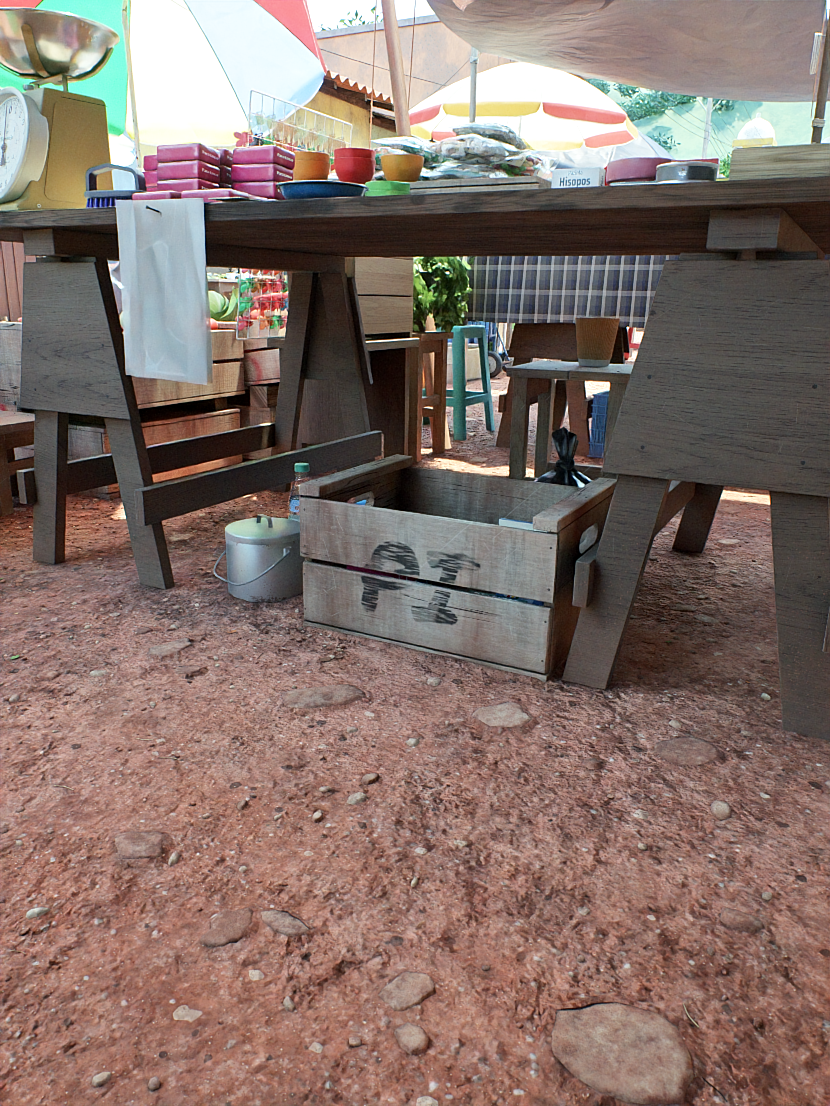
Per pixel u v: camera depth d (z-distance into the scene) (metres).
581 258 2.918
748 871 0.871
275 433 2.471
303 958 0.747
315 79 3.866
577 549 1.326
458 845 0.904
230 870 0.860
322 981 0.722
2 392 2.409
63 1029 0.671
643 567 1.203
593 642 1.258
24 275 1.604
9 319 7.168
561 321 2.997
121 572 1.757
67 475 1.837
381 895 0.825
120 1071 0.633
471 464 2.992
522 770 1.049
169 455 2.103
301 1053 0.653
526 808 0.973
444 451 3.195
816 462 1.038
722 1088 0.630
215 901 0.814
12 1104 0.606
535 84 5.533
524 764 1.064
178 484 1.672
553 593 1.246
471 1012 0.691
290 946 0.760
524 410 1.918
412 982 0.715
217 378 2.650
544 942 0.771
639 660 1.373
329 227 1.354
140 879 0.842
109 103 4.228
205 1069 0.636
